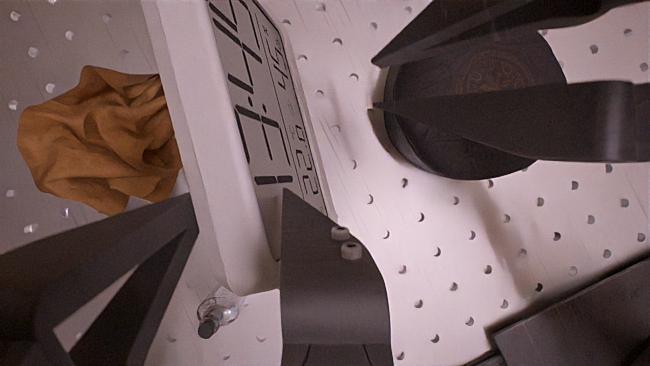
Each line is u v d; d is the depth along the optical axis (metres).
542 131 0.104
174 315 0.511
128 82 0.447
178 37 0.127
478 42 0.143
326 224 0.102
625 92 0.094
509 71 0.412
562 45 0.528
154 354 0.510
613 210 0.530
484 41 0.143
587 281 0.528
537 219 0.526
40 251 0.086
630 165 0.531
